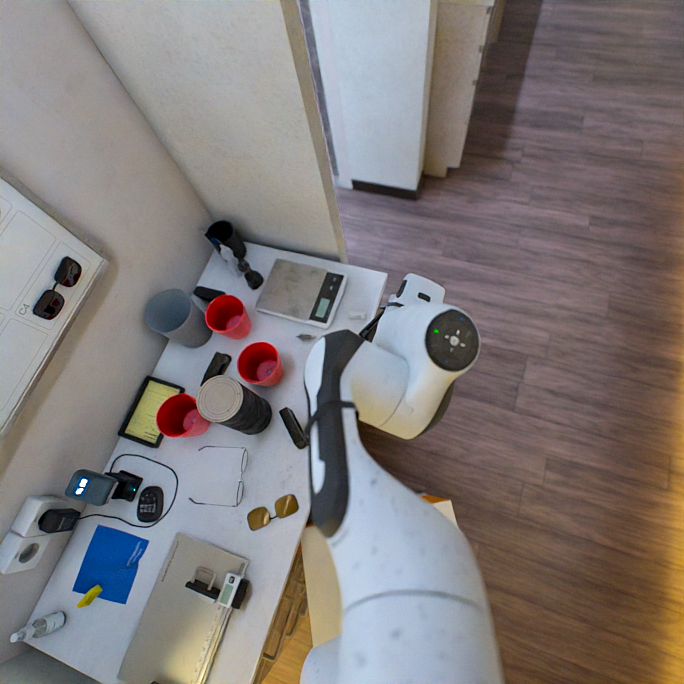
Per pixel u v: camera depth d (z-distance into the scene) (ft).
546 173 7.238
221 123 2.485
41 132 2.076
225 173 2.955
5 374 2.182
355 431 1.169
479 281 6.624
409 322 1.457
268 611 2.679
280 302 3.416
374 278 3.493
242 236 3.802
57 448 2.690
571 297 6.343
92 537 2.979
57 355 2.506
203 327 3.289
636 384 5.762
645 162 7.083
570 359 5.997
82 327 2.628
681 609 4.787
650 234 6.577
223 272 3.695
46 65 2.016
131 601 2.796
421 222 7.167
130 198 2.725
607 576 4.986
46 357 2.379
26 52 1.918
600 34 8.322
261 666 2.961
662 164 7.029
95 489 2.615
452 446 5.745
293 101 2.156
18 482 2.478
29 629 2.543
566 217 6.868
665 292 6.199
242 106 2.303
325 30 4.994
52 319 2.362
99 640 2.732
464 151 7.630
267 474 3.000
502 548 5.222
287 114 2.252
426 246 6.978
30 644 2.772
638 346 5.951
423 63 4.990
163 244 3.144
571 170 7.200
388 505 0.963
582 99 7.757
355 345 1.432
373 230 7.223
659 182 6.906
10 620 2.692
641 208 6.766
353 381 1.371
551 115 7.703
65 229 2.293
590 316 6.198
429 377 1.378
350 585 0.900
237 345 3.412
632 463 5.405
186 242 3.402
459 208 7.182
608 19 8.451
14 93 1.915
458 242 6.934
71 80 2.151
